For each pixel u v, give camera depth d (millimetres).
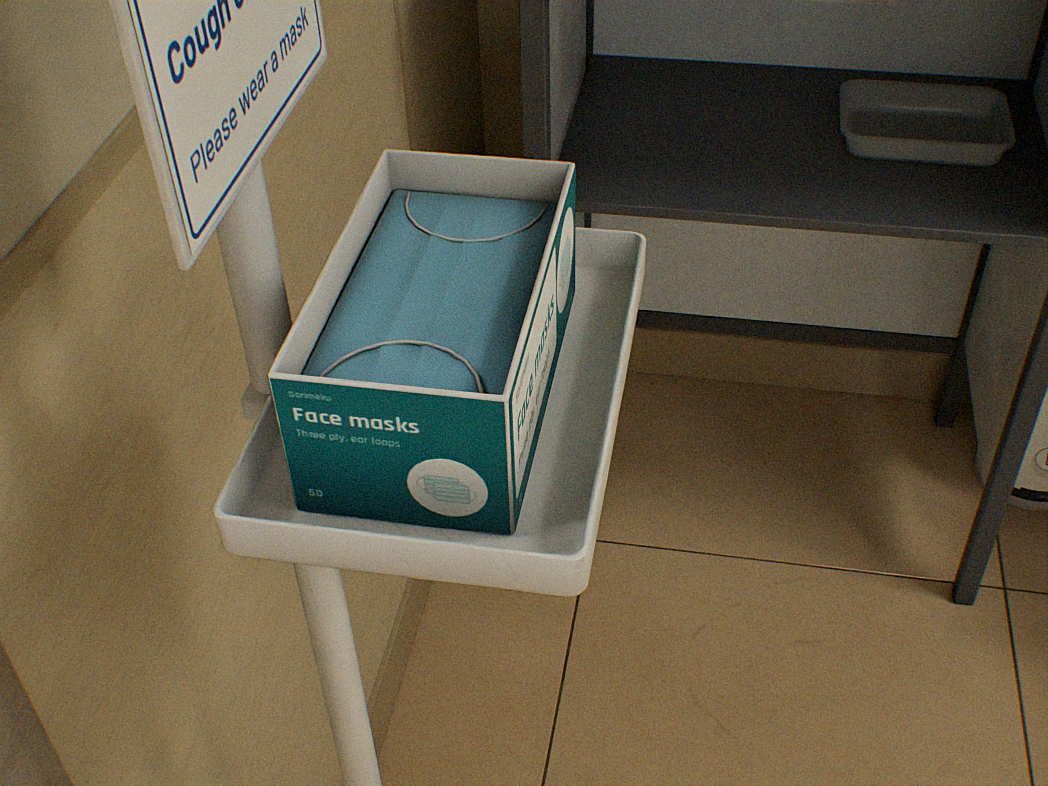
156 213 825
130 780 873
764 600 1745
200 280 906
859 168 1449
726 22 1622
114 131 756
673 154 1483
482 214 645
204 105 489
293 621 1198
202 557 961
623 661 1672
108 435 790
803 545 1820
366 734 872
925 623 1708
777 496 1896
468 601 1756
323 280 575
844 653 1674
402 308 586
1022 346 1520
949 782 1525
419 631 1718
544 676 1657
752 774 1540
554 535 565
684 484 1920
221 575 1003
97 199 739
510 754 1569
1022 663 1655
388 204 658
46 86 680
